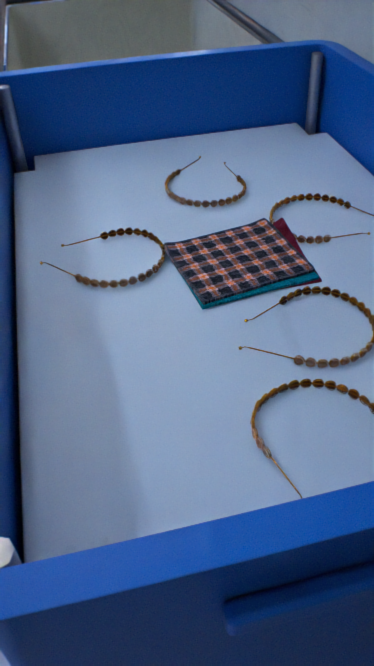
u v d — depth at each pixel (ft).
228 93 3.462
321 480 1.658
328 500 1.086
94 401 1.913
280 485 1.650
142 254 2.565
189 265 2.435
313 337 2.121
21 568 1.000
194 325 2.191
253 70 3.409
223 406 1.882
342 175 3.091
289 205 2.859
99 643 1.229
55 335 2.169
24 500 1.634
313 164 3.200
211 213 2.820
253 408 1.872
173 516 1.585
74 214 2.852
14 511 1.611
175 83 3.349
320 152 3.316
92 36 5.943
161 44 6.160
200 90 3.410
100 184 3.086
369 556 1.277
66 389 1.958
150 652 1.324
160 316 2.236
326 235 2.642
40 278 2.450
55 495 1.644
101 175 3.167
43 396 1.936
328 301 2.278
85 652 1.242
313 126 3.634
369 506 1.073
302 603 1.220
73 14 5.769
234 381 1.965
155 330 2.175
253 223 2.676
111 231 2.652
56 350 2.107
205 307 2.255
